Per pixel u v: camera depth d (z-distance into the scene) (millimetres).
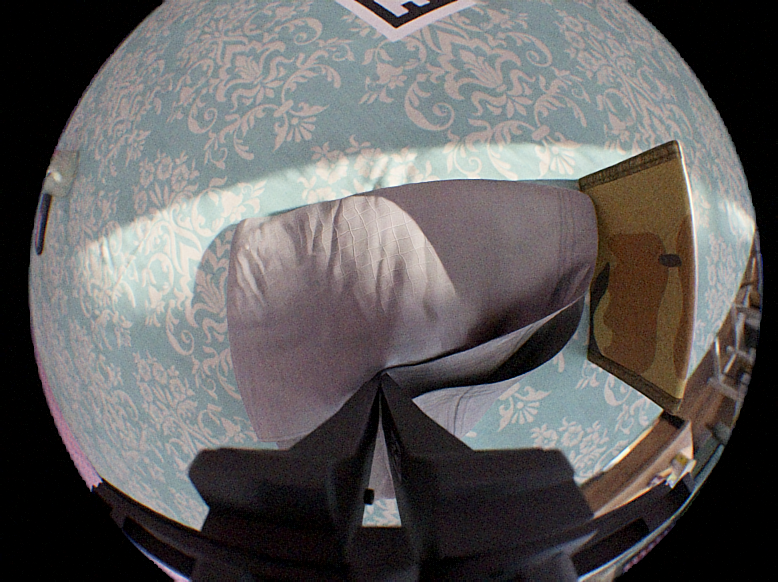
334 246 138
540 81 159
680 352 87
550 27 151
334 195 176
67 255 196
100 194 185
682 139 152
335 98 169
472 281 141
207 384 195
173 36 163
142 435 210
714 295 165
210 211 180
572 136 163
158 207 182
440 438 71
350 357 113
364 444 78
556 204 152
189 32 163
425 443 69
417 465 56
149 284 189
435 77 164
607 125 159
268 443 197
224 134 174
